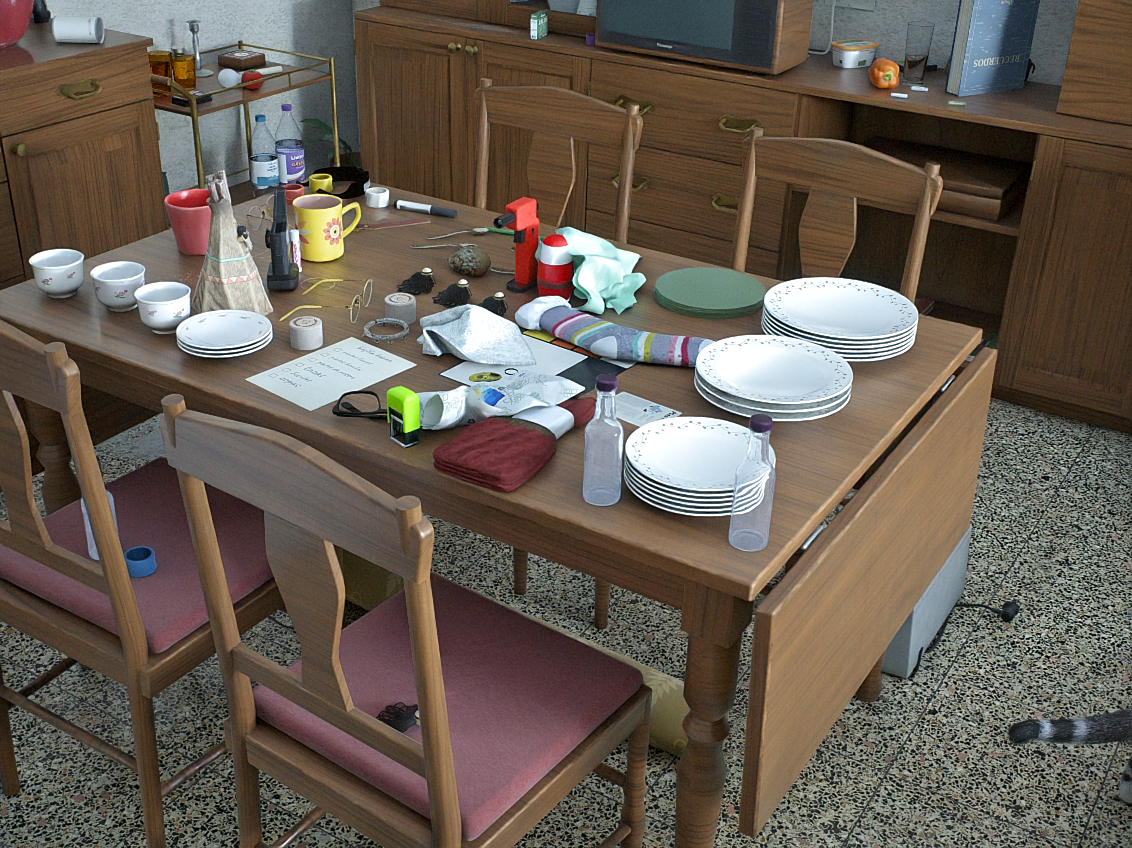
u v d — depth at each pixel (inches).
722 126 146.25
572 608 109.21
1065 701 100.36
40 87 131.24
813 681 68.72
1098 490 128.40
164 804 88.56
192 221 93.17
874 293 86.32
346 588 106.10
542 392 74.27
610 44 151.46
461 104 165.93
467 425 73.39
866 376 80.22
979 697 100.52
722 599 63.64
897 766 93.62
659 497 64.73
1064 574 115.47
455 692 71.56
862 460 71.08
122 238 145.28
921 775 92.88
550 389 74.31
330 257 94.30
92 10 154.76
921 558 82.85
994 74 139.34
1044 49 143.61
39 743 93.44
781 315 82.58
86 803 88.46
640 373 79.78
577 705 70.87
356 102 198.61
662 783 91.52
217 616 65.96
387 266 94.09
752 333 85.42
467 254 92.16
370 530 54.18
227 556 82.44
